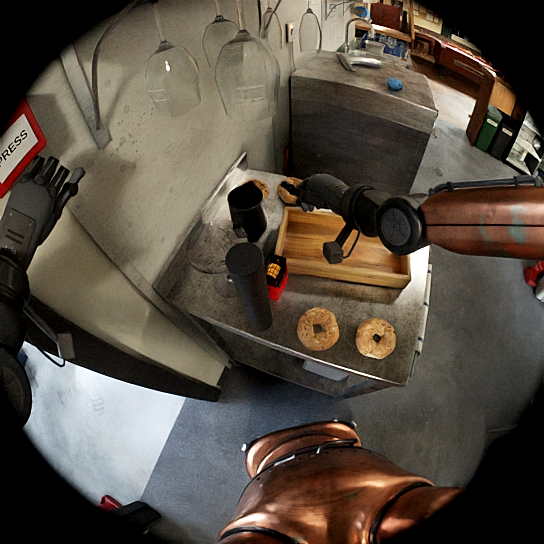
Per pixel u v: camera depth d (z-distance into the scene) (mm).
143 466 1064
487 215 181
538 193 127
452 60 3223
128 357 515
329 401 1254
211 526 874
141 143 397
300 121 954
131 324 528
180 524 865
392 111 753
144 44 285
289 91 938
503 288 1457
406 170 931
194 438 1176
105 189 360
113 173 364
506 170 2160
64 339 193
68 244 322
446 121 2624
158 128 420
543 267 1242
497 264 1562
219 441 1169
